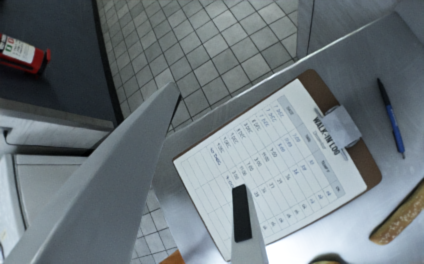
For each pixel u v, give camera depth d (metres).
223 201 0.354
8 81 0.751
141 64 1.593
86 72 1.396
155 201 1.433
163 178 0.406
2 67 0.731
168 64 1.493
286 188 0.319
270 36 1.237
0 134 0.807
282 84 0.340
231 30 1.337
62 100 1.078
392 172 0.263
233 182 0.351
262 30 1.259
